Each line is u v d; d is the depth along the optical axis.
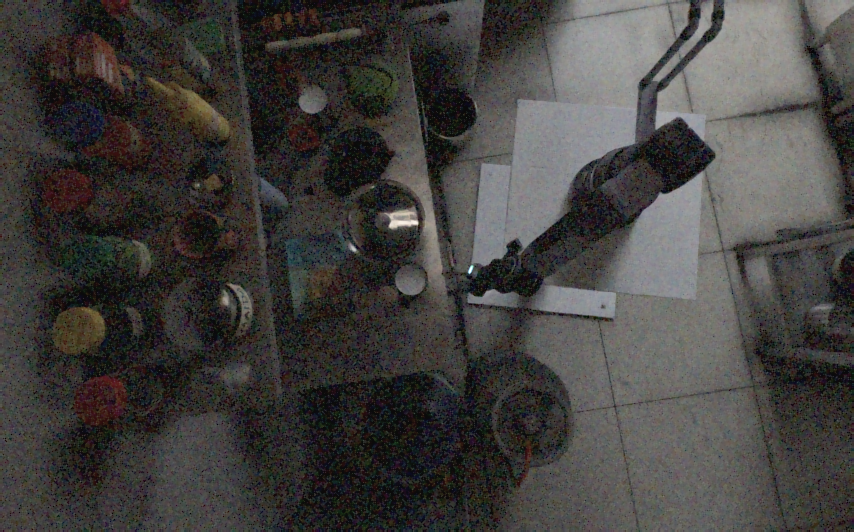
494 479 1.975
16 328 0.652
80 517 0.708
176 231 0.735
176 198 0.828
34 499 0.639
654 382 1.987
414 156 1.282
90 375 0.770
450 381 1.698
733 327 1.997
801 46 2.106
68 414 0.716
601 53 2.140
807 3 2.125
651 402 1.980
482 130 2.127
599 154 1.307
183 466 0.981
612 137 1.311
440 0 1.258
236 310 0.721
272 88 1.319
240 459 1.228
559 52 2.149
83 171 0.818
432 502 1.454
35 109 0.743
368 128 1.252
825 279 1.807
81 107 0.708
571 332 2.022
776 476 1.931
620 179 0.631
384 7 1.275
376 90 1.223
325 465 1.925
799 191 2.042
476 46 1.677
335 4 1.417
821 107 2.075
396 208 1.064
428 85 1.909
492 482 1.974
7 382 0.627
